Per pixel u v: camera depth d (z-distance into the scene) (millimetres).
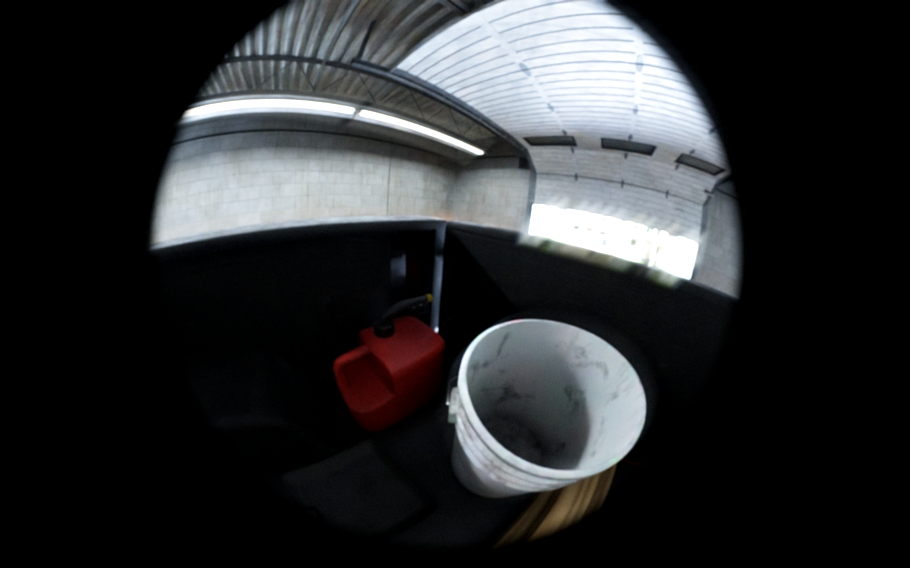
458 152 4449
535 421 349
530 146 2522
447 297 697
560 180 2820
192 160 716
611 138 1385
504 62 838
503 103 1444
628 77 464
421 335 455
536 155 2696
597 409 202
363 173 3034
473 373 294
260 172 1755
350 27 702
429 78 1145
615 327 296
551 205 3025
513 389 378
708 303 113
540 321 334
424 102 2437
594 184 2392
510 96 1288
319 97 1274
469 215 4499
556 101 1161
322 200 2645
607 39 288
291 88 1345
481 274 565
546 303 425
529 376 362
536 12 329
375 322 399
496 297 537
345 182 2847
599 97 844
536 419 348
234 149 1287
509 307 513
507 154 3523
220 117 854
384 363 349
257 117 1373
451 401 222
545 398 339
